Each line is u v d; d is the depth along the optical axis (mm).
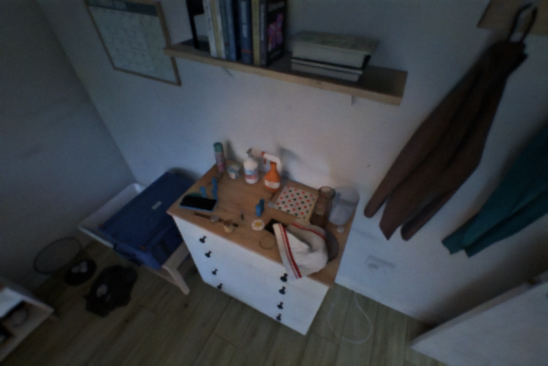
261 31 660
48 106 1435
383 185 954
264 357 1453
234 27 694
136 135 1684
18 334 1377
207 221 1068
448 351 1331
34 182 1497
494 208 787
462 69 680
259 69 724
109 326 1546
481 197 898
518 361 1125
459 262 1154
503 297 911
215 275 1483
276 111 1045
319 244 956
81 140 1664
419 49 693
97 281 1707
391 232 981
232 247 1077
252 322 1586
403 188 873
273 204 1135
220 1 659
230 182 1246
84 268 1770
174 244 1432
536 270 1000
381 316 1634
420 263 1278
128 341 1491
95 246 1943
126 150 1898
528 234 913
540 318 879
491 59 545
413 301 1537
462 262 1146
